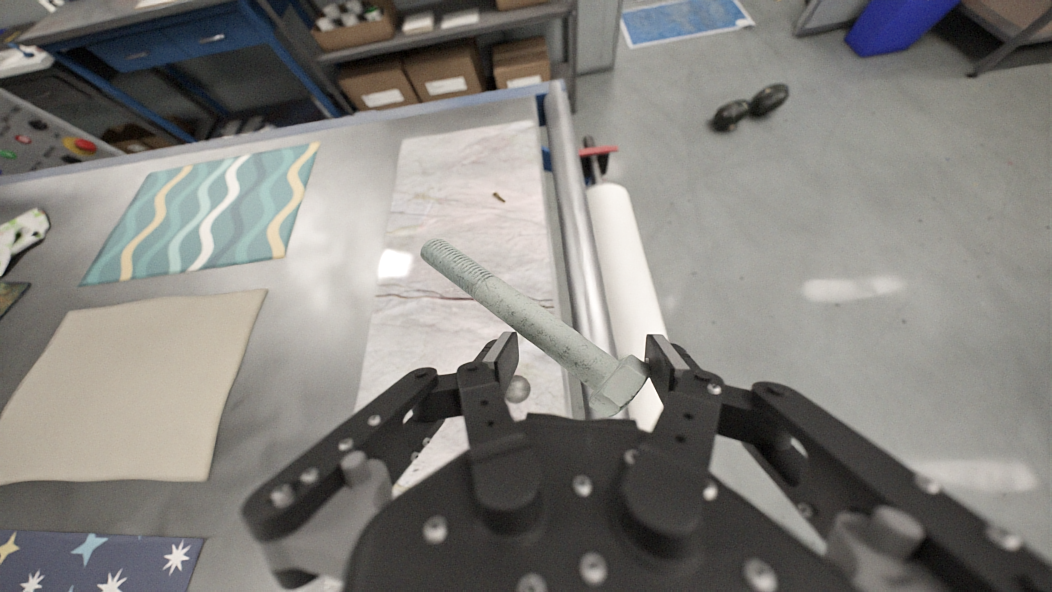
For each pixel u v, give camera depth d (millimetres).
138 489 329
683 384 87
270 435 334
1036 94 1453
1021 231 1195
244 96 2084
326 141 554
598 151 737
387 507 53
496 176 452
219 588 279
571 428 72
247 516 52
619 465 60
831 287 1208
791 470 75
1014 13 1461
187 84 1918
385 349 357
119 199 570
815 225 1330
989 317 1085
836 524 52
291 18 1675
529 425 73
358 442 69
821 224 1328
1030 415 954
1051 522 850
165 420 359
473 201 437
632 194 1545
